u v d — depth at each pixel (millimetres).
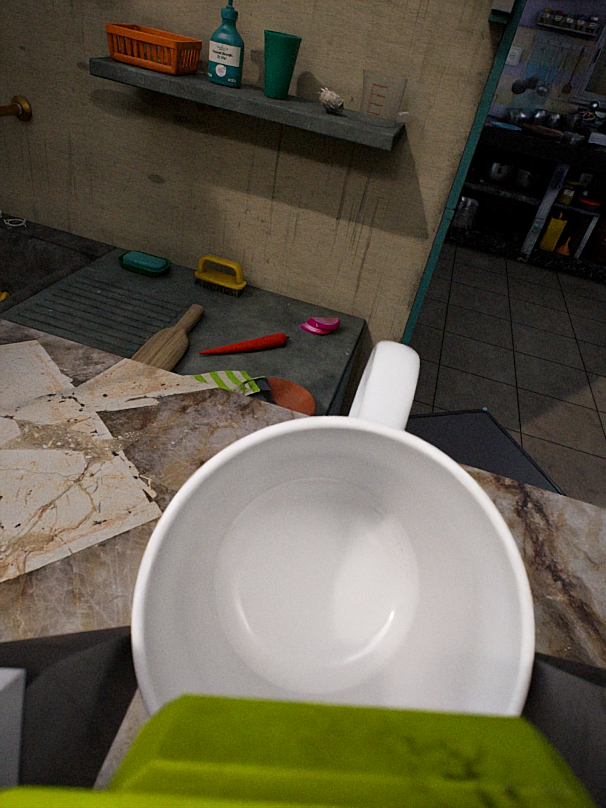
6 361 762
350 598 195
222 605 190
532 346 3168
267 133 1220
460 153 1136
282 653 190
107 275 1333
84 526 567
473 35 1026
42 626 478
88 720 95
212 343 1171
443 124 1117
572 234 4522
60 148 1374
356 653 191
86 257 1403
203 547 155
